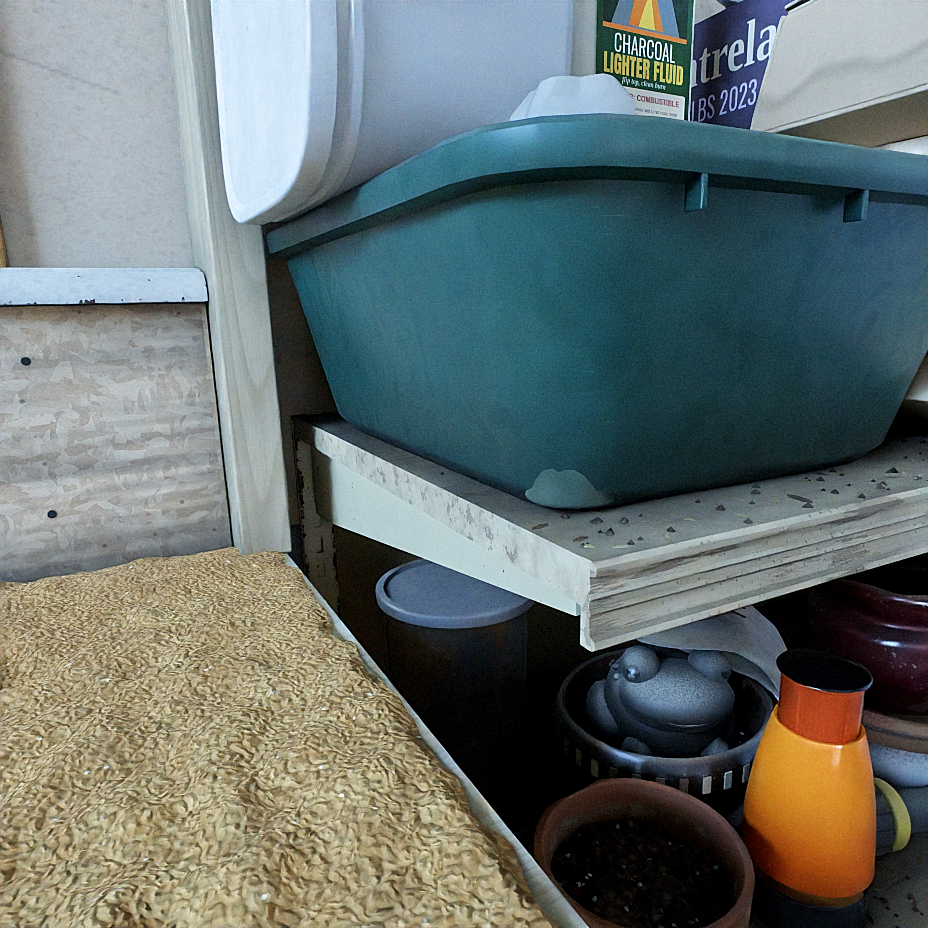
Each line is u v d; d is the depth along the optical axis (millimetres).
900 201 302
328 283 446
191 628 412
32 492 497
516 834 562
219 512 561
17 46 493
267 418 525
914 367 368
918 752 589
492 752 667
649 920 394
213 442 549
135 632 407
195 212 521
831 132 449
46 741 304
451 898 219
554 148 221
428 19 307
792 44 468
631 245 249
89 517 517
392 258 342
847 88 424
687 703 525
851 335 329
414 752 289
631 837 457
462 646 763
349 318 433
